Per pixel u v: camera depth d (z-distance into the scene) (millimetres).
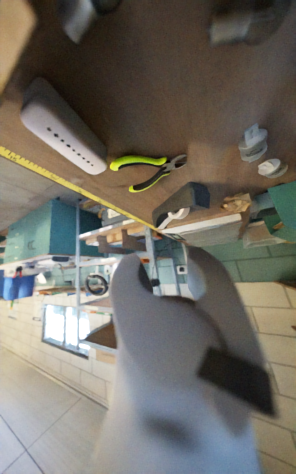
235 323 63
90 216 1592
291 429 710
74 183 241
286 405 732
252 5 81
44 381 1687
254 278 891
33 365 1971
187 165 220
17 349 2324
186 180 259
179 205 285
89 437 1071
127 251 1470
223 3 85
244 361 51
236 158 214
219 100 136
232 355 53
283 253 840
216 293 78
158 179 235
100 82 116
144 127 156
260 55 108
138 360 58
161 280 1216
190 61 108
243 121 158
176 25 92
